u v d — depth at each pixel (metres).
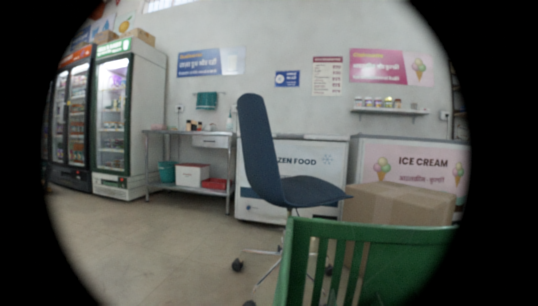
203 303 0.826
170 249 1.258
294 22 2.139
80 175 2.215
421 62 1.838
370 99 1.909
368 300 0.239
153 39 2.344
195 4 2.414
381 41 1.931
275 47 2.212
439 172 1.334
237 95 2.357
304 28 2.118
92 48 2.060
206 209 2.062
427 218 0.742
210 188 2.066
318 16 2.070
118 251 1.153
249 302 0.783
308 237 0.252
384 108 1.847
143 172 2.267
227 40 2.342
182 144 2.580
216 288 0.934
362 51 1.987
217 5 2.343
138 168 2.185
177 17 2.489
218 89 2.410
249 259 1.211
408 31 1.843
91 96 2.164
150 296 0.825
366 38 1.968
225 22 2.333
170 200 2.286
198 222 1.727
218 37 2.367
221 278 1.015
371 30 1.947
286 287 0.128
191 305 0.807
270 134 0.690
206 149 2.501
